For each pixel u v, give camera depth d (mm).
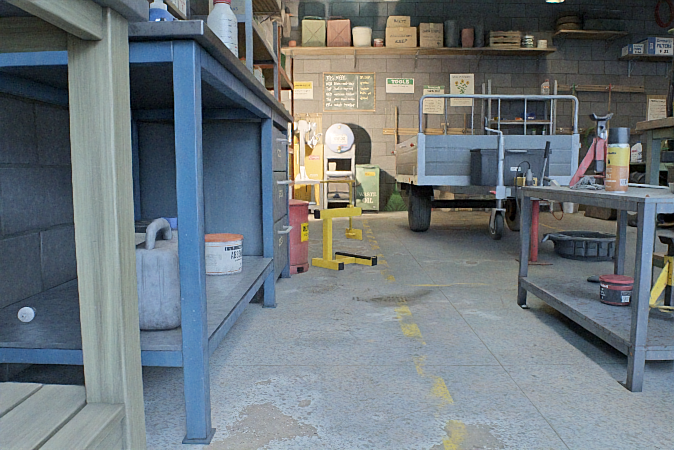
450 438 1096
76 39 692
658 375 1410
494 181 3575
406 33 6874
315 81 7280
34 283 1519
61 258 1672
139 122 2215
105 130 705
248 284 1635
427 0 7143
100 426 673
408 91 7274
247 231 2197
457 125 7319
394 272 2925
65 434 649
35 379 1395
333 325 1921
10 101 1398
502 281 2672
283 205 2575
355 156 7383
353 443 1079
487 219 6107
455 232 4820
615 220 5954
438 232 4824
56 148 1641
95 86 699
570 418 1174
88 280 727
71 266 1736
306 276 2820
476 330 1850
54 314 1278
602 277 1715
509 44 6870
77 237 721
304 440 1091
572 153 3941
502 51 6967
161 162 2171
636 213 5154
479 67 7231
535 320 1966
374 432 1125
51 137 1610
